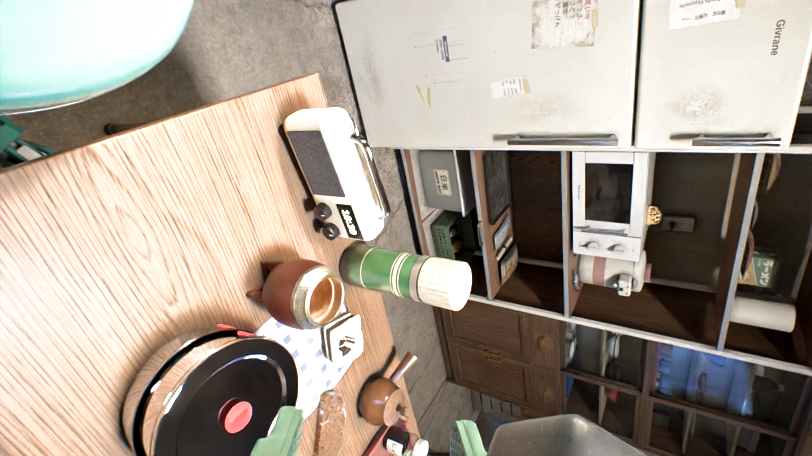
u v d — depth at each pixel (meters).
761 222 1.762
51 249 0.414
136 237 0.478
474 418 3.339
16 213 0.390
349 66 1.724
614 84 1.208
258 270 0.624
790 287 1.826
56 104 0.320
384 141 1.756
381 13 1.478
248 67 1.338
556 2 1.182
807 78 1.450
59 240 0.419
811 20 0.942
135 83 1.073
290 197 0.660
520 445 0.061
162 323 0.513
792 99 1.024
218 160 0.552
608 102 1.239
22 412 0.409
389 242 2.098
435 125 1.588
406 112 1.628
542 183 2.195
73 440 0.447
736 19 1.005
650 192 1.730
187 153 0.517
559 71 1.267
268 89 0.606
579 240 1.733
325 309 0.621
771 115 1.059
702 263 1.970
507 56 1.325
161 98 1.129
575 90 1.270
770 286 1.652
